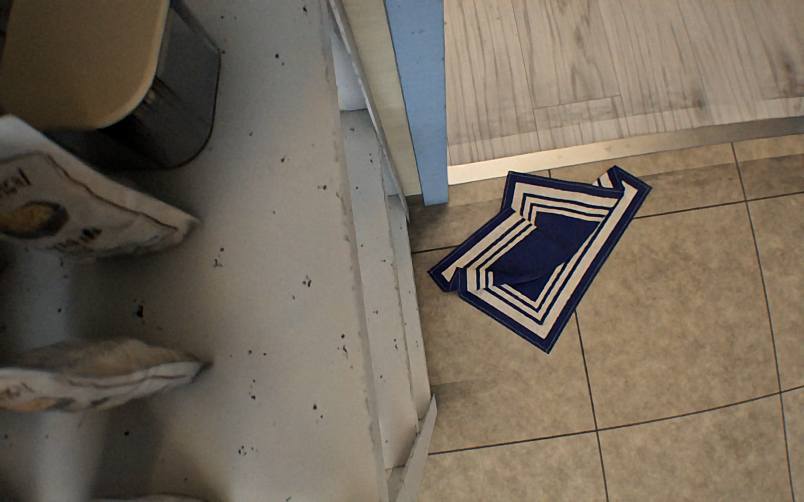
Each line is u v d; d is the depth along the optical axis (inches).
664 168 44.45
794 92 44.61
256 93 13.76
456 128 46.20
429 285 44.38
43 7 10.91
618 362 42.45
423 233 45.06
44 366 8.69
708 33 45.94
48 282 13.43
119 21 10.66
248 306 12.96
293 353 12.72
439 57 22.39
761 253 42.85
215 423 12.60
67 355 9.37
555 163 45.03
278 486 12.29
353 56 19.33
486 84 46.59
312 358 12.67
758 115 44.54
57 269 13.46
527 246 43.97
